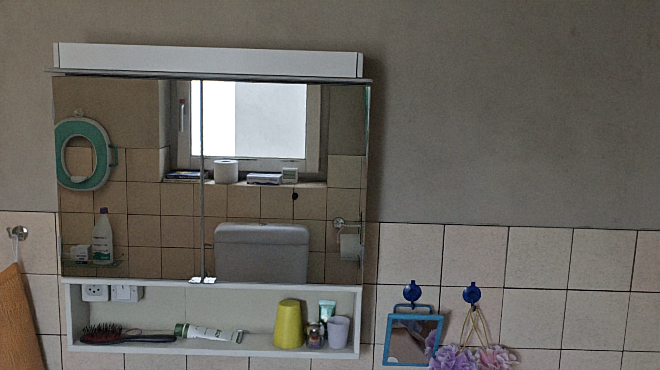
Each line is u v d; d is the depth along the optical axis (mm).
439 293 1455
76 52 1202
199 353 1365
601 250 1436
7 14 1345
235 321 1458
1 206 1420
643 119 1389
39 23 1348
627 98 1381
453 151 1401
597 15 1349
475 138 1396
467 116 1387
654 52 1363
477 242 1432
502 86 1375
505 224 1431
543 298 1457
